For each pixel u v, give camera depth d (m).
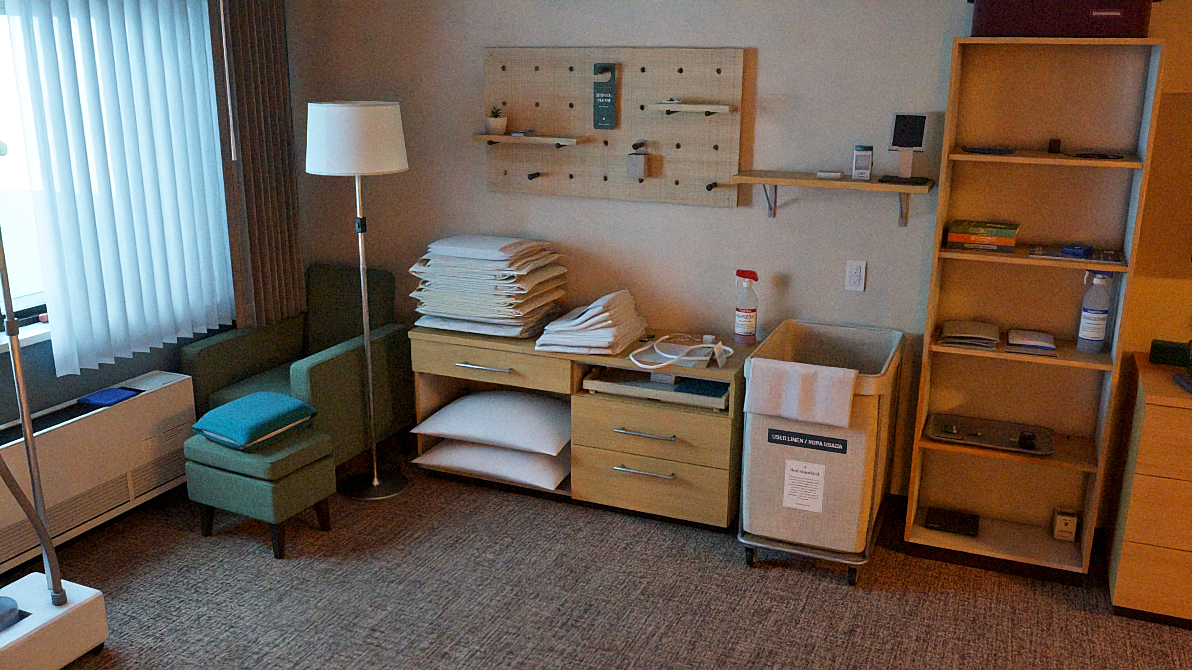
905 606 3.305
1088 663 2.996
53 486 3.378
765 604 3.314
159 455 3.798
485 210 4.311
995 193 3.459
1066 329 3.476
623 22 3.868
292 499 3.563
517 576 3.482
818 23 3.587
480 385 4.497
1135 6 2.923
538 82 4.026
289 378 4.192
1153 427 3.006
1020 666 2.981
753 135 3.778
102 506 3.584
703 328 4.049
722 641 3.104
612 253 4.126
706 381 3.876
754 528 3.475
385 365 4.212
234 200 3.974
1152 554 3.096
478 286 3.888
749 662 2.997
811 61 3.629
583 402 3.822
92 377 3.738
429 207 4.418
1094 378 3.479
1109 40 2.968
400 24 4.252
